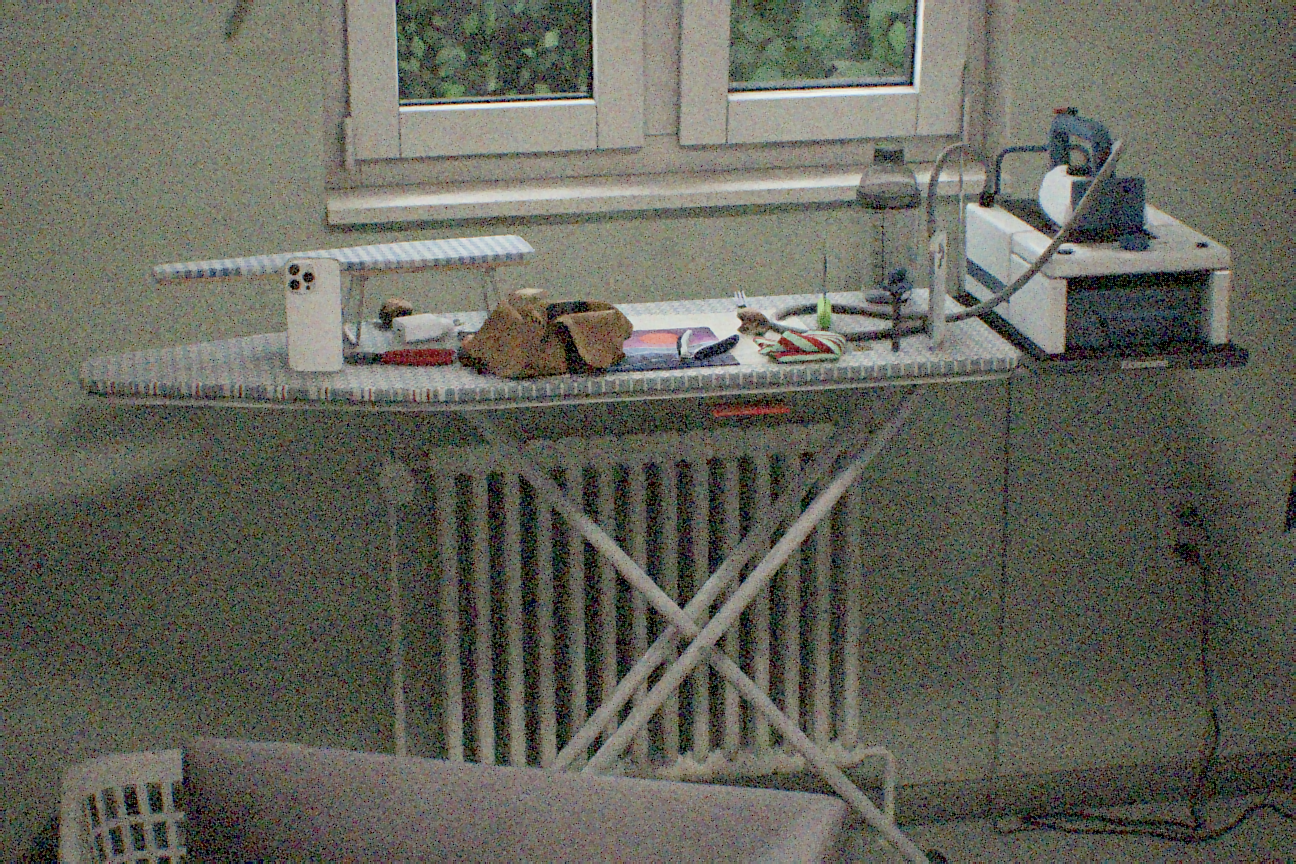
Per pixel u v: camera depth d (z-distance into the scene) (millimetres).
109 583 4011
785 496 3818
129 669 4052
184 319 3927
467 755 4184
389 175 4035
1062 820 4333
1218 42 4091
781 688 4190
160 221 3883
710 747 4252
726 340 3584
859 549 4103
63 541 3982
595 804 2679
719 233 4033
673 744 4132
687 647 4153
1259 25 4095
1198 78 4100
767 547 4075
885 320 3749
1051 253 3535
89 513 3978
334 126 4001
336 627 4092
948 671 4289
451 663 4035
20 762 4061
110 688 4055
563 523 4064
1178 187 4141
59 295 3885
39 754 4063
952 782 4335
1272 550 4334
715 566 4173
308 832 2732
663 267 4032
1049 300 3564
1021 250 3661
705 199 3984
